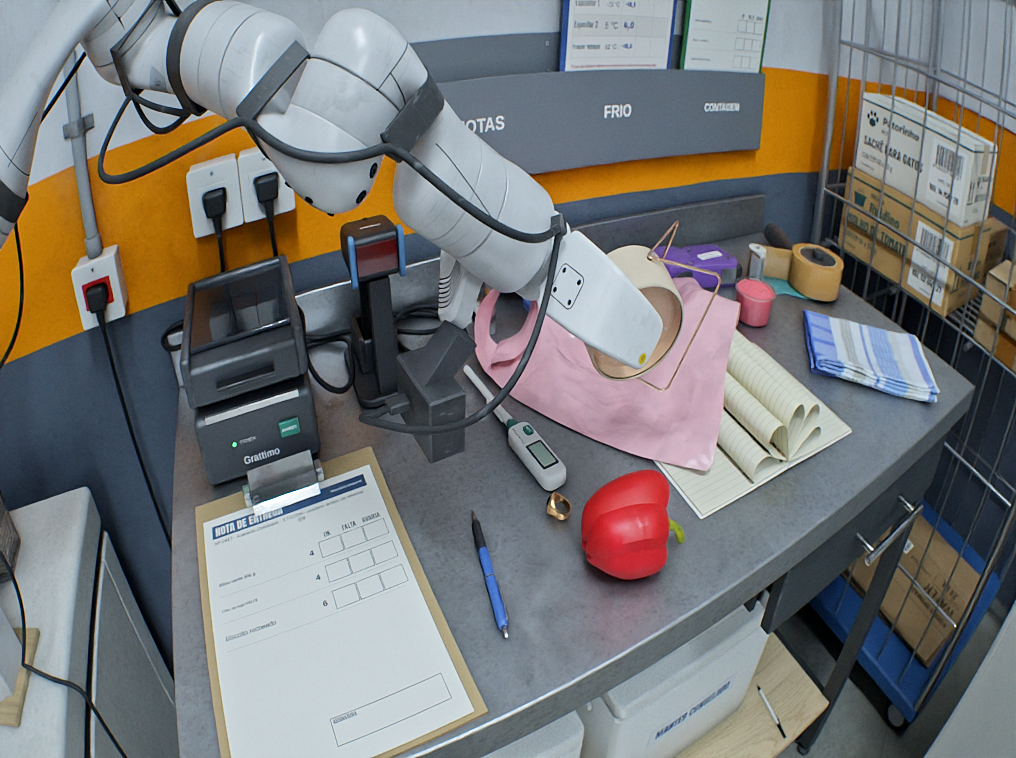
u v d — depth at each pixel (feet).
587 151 3.171
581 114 3.066
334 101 1.048
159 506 2.830
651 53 3.100
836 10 3.486
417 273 3.020
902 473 2.320
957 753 2.462
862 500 2.138
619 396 2.530
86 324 2.180
